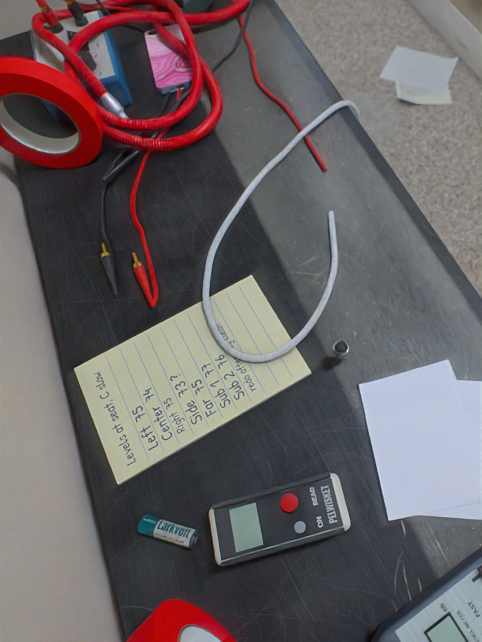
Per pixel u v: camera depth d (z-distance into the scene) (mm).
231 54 596
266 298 448
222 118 551
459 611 311
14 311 420
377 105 1725
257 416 401
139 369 419
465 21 1715
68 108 457
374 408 396
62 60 544
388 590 343
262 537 338
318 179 506
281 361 416
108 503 378
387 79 1780
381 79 1782
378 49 1854
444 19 1811
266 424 398
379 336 426
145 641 251
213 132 543
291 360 416
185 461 389
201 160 525
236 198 500
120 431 397
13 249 472
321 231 477
